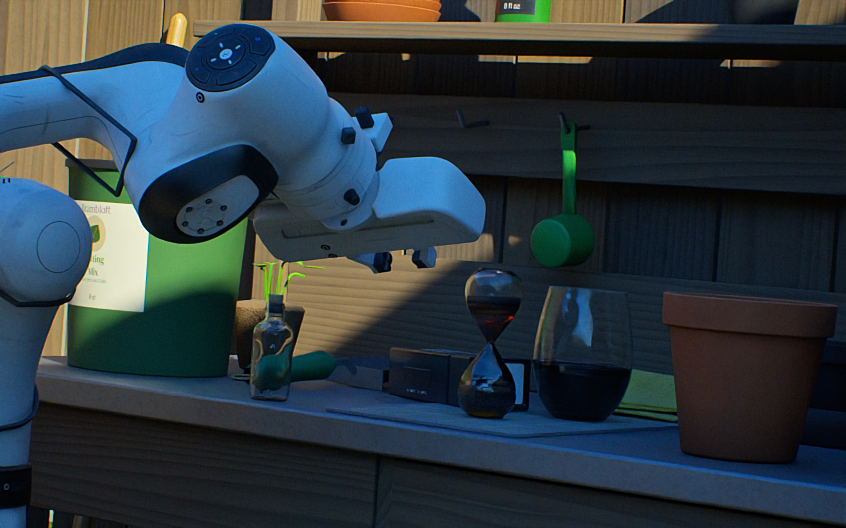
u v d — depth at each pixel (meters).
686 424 1.914
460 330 2.619
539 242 2.481
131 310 2.346
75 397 2.250
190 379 2.346
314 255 1.944
